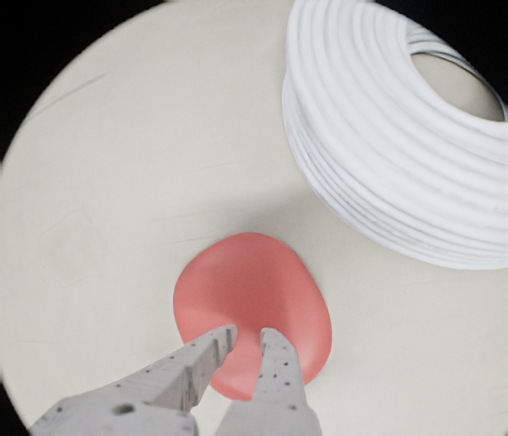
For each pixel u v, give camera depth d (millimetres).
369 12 80
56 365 169
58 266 170
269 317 124
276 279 123
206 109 152
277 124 144
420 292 128
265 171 144
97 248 163
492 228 76
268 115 145
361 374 132
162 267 154
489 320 121
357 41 83
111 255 161
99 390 63
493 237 76
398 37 83
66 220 170
